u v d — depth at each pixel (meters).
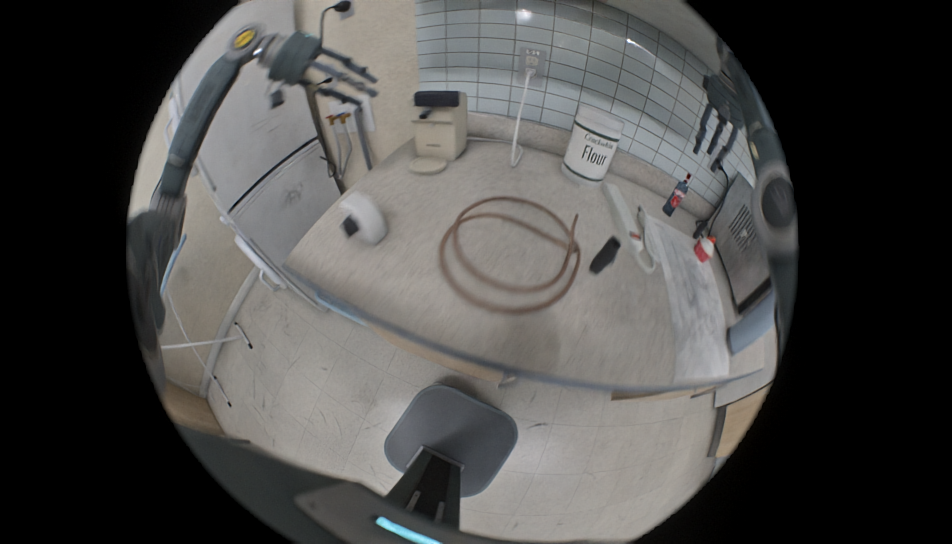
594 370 0.202
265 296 1.128
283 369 0.831
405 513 0.051
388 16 0.317
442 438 0.554
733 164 0.197
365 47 0.419
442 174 0.458
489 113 0.547
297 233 0.789
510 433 0.562
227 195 0.383
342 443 0.634
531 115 0.508
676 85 0.203
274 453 0.430
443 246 0.318
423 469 0.352
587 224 0.364
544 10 0.232
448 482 0.323
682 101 0.226
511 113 0.525
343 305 0.272
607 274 0.292
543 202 0.399
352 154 0.848
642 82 0.271
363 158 0.851
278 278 0.777
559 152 0.550
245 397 0.608
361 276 0.290
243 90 0.253
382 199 0.403
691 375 0.153
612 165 0.500
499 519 0.377
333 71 0.194
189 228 0.487
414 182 0.438
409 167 0.483
